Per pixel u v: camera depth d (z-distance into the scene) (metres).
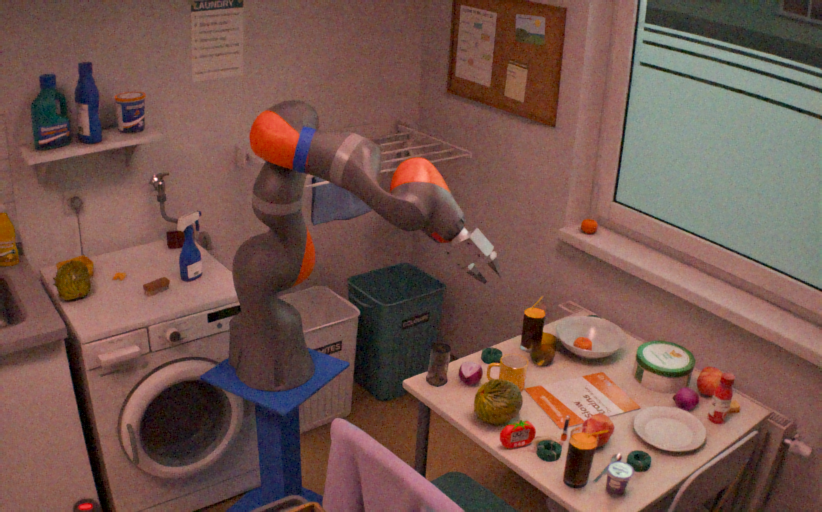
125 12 2.520
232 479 2.804
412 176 1.846
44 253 2.654
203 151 2.916
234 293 2.530
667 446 2.046
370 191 1.859
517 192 3.106
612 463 1.884
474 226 3.363
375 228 3.581
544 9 2.746
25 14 2.298
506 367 2.240
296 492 2.593
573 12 2.658
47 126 2.365
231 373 2.362
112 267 2.658
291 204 2.071
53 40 2.396
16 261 2.494
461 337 3.610
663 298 2.638
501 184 3.169
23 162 2.486
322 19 3.014
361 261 3.602
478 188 3.286
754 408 2.219
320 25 3.019
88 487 2.434
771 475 2.325
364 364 3.514
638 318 2.748
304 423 3.229
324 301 3.395
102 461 2.459
